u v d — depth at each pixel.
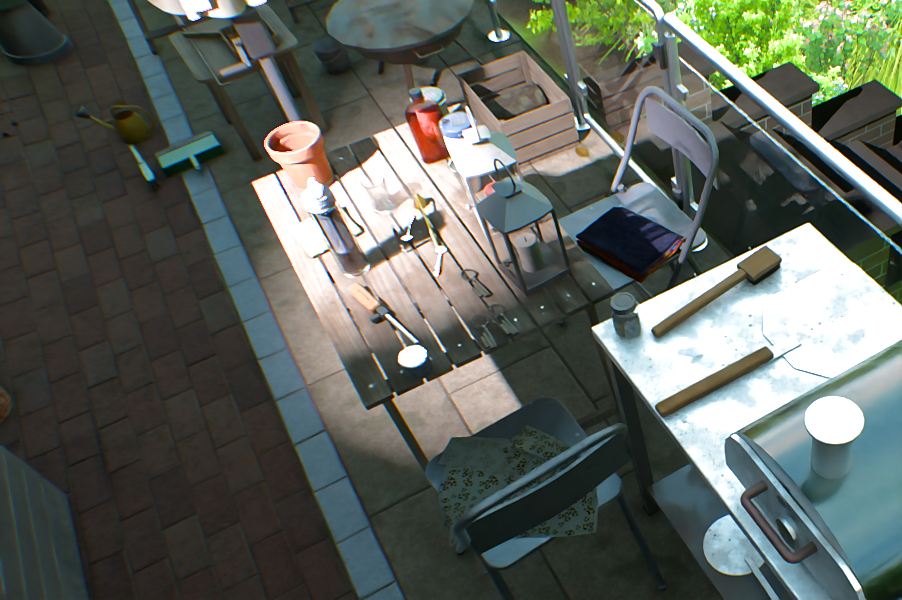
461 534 1.762
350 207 2.363
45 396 2.929
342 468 2.711
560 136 3.595
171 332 3.090
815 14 6.346
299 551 2.542
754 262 2.018
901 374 1.534
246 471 2.715
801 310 1.967
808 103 4.591
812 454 1.378
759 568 2.289
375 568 2.496
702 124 2.429
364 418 2.826
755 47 5.492
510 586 2.447
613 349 1.918
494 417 2.810
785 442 1.450
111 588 2.482
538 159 3.608
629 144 2.693
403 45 3.493
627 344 1.926
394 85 3.984
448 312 2.113
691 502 2.418
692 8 5.909
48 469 2.743
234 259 3.308
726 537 2.344
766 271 2.012
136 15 4.177
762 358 1.858
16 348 3.069
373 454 2.739
